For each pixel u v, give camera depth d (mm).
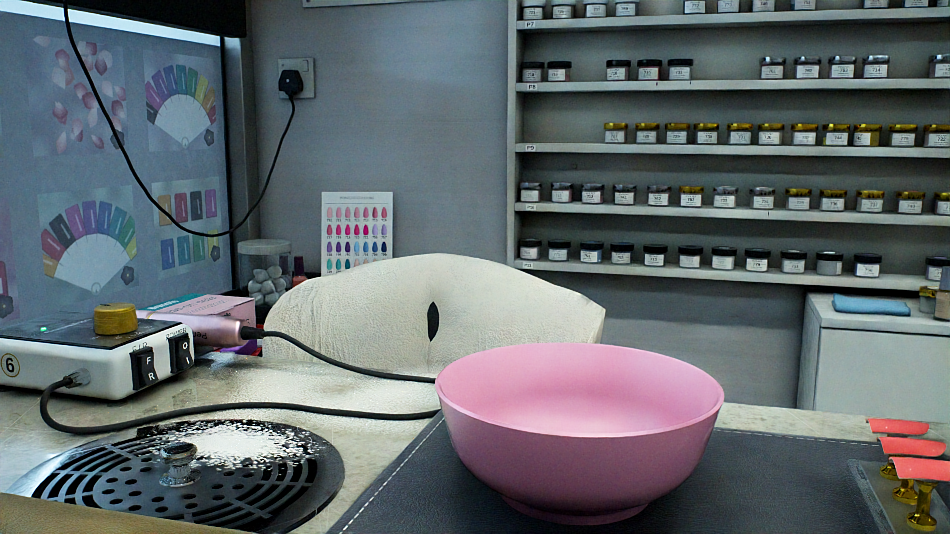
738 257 1494
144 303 1505
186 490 341
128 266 1457
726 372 1541
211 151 1682
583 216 1570
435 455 370
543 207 1519
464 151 1625
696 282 1530
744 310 1511
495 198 1622
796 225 1454
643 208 1463
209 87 1662
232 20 1609
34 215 1245
